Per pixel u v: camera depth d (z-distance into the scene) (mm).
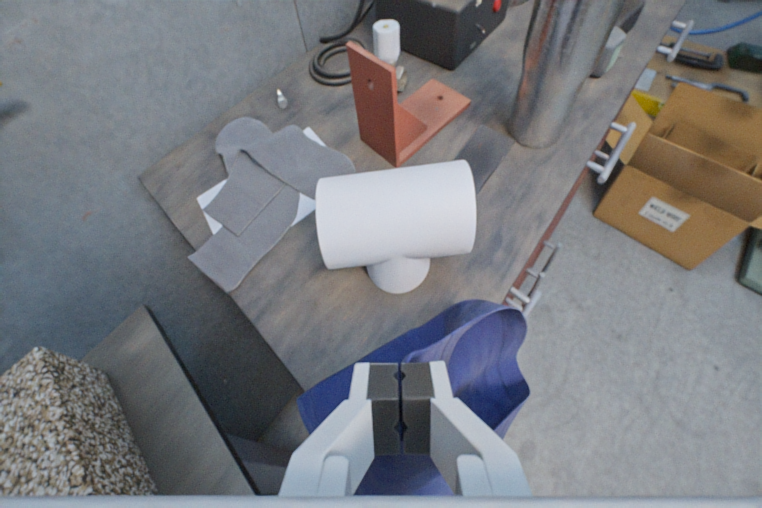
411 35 483
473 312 221
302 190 376
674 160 1045
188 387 278
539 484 954
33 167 347
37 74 319
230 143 437
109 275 460
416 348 272
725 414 993
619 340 1134
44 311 417
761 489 897
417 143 394
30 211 362
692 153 993
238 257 336
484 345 277
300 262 331
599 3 257
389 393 85
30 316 408
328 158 401
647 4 510
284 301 311
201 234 364
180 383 281
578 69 298
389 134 355
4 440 207
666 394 1036
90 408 239
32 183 352
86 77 347
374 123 367
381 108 339
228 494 235
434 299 296
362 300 303
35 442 205
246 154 406
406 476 129
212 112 469
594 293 1228
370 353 275
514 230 324
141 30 365
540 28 293
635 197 1221
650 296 1200
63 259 408
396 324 287
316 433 73
